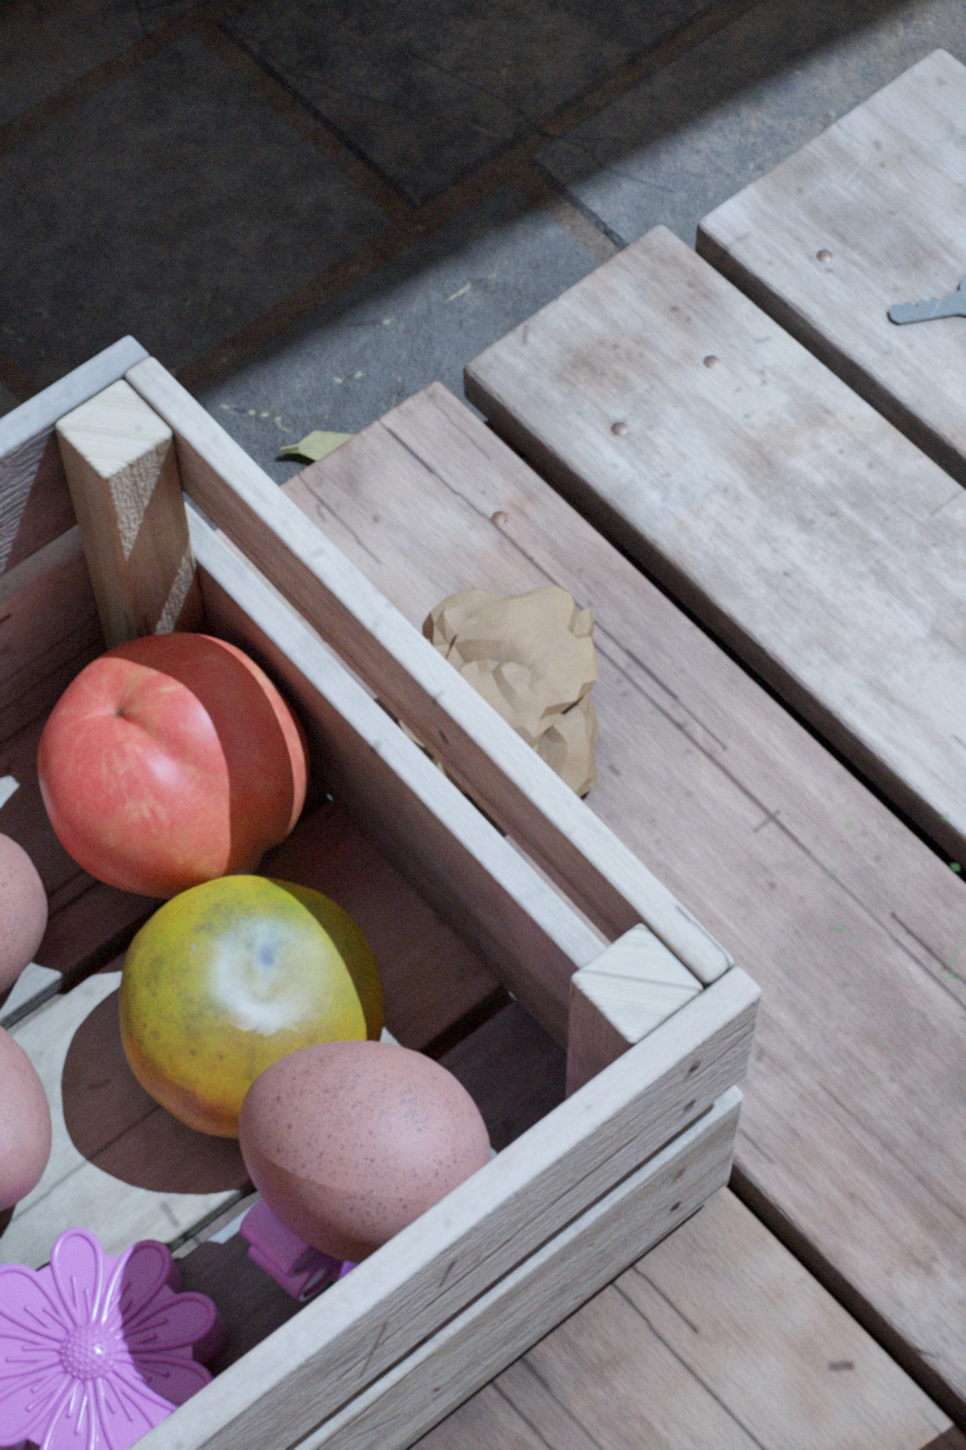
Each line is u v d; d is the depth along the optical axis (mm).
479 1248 779
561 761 976
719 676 1019
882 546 1044
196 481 891
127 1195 920
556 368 1082
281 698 935
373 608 846
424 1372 831
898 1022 958
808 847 988
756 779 1000
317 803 997
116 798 904
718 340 1087
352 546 1046
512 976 935
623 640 1027
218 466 870
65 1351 873
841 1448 891
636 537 1052
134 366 888
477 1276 797
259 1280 906
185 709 906
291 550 857
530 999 934
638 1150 817
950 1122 941
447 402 1075
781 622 1029
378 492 1057
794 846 988
